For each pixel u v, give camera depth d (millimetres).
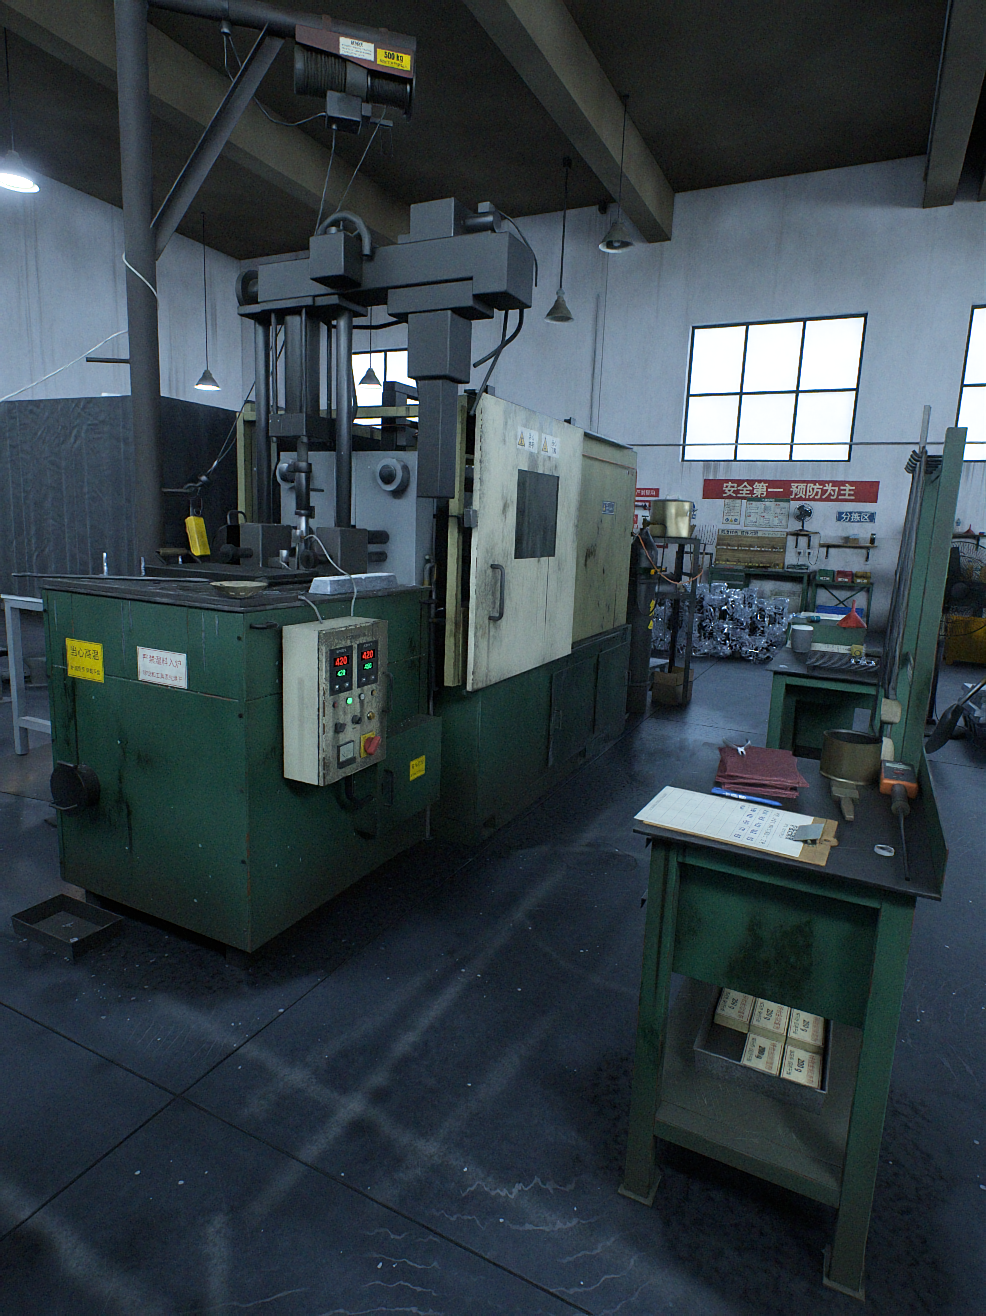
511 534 2974
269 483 2841
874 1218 1498
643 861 3049
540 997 2151
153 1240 1393
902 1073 1906
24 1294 1289
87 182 11409
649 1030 1458
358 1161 1581
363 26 2918
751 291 10673
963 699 4631
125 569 3405
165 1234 1405
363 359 13903
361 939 2407
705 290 10945
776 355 10775
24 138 10104
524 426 2969
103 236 12148
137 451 2949
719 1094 1543
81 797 2286
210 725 2078
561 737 3864
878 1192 1558
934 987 2276
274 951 2319
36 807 3338
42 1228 1407
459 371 2418
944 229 9568
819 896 1329
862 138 9226
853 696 3221
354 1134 1649
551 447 3232
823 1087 1536
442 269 2308
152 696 2169
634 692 5416
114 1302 1282
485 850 3091
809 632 3459
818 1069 1584
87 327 12079
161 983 2144
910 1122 1747
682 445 11336
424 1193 1513
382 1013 2054
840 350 10405
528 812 3513
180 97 7982
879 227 9879
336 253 2355
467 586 3462
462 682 2898
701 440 11400
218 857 2137
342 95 2919
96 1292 1297
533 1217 1470
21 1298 1282
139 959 2253
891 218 9806
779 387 10815
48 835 3063
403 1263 1369
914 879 1225
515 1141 1648
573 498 3535
